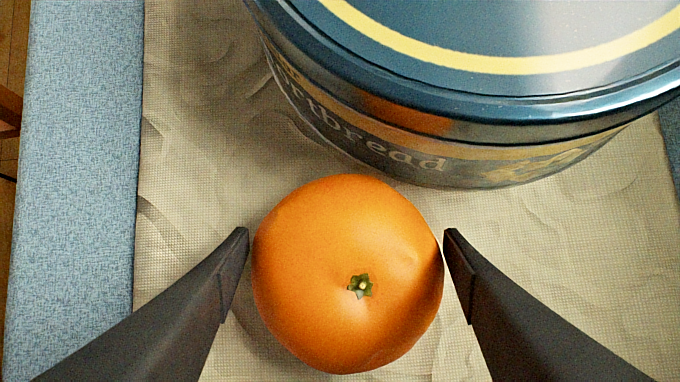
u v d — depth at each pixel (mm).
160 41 236
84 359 98
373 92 143
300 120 225
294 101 214
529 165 184
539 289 204
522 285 204
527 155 170
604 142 192
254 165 220
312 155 221
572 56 143
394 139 172
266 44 188
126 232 218
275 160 220
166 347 105
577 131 148
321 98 175
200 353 127
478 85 142
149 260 211
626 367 96
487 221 211
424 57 145
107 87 235
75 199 222
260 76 230
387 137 173
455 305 203
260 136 223
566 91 140
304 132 223
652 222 209
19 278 215
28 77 240
